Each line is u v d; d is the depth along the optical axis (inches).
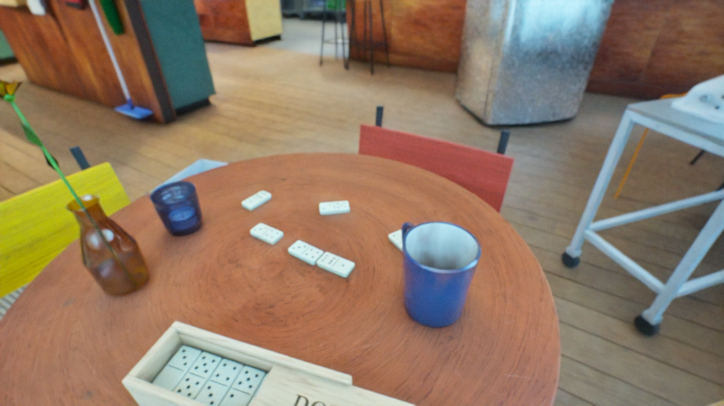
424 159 34.85
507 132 30.46
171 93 115.53
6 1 122.03
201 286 18.84
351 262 19.64
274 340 16.12
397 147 35.83
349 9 165.99
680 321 51.19
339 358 15.34
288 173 28.33
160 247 21.43
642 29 116.50
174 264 20.22
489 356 15.26
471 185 33.06
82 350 15.87
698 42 111.23
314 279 19.11
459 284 14.75
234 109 125.42
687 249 63.21
